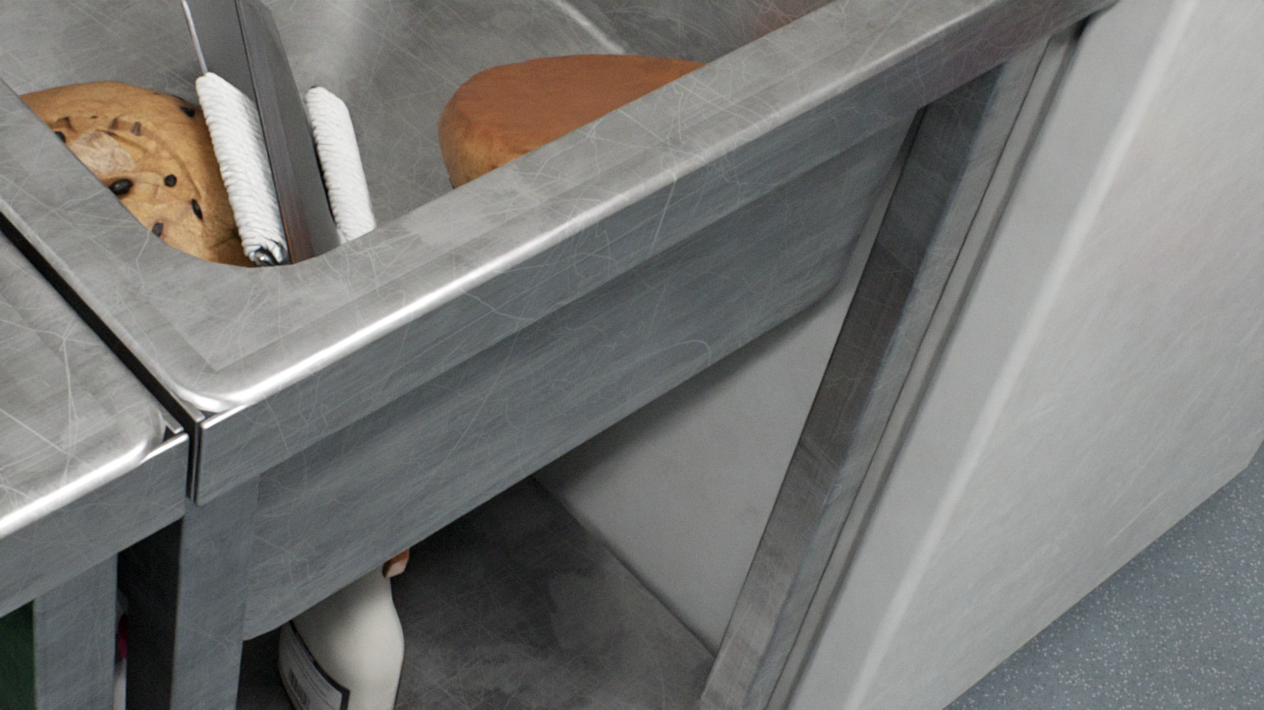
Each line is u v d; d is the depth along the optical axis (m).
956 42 0.999
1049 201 1.233
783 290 1.183
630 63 1.238
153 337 0.781
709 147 0.903
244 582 0.906
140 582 0.901
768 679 1.557
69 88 1.135
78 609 0.827
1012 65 1.126
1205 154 1.294
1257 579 2.014
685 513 1.632
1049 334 1.311
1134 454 1.680
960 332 1.332
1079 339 1.364
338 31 1.306
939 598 1.545
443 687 1.561
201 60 1.128
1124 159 1.194
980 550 1.537
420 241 0.839
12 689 0.869
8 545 0.724
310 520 0.969
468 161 1.120
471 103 1.150
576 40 1.342
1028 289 1.274
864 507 1.486
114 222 0.816
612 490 1.691
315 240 1.086
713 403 1.547
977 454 1.376
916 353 1.383
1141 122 1.174
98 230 0.811
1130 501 1.781
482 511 1.670
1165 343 1.522
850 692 1.576
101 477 0.739
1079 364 1.401
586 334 1.041
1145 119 1.174
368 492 0.992
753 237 1.103
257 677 1.537
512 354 0.998
